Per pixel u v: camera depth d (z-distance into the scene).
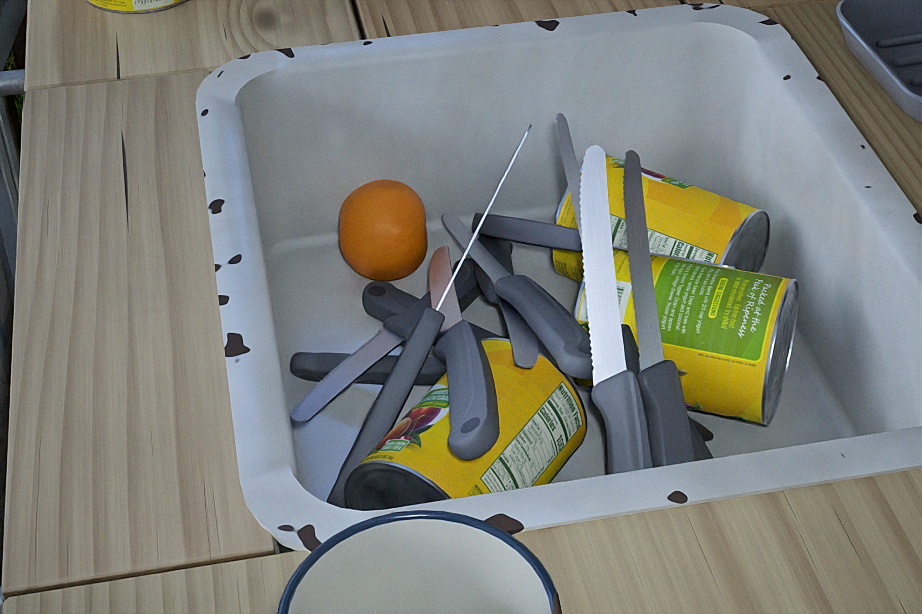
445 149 0.904
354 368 0.766
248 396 0.646
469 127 0.898
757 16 0.889
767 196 0.876
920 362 0.706
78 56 0.866
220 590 0.569
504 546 0.485
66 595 0.568
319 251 0.921
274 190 0.896
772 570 0.574
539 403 0.723
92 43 0.877
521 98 0.892
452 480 0.680
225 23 0.893
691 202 0.832
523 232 0.843
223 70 0.849
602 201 0.718
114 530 0.592
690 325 0.747
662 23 0.884
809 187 0.811
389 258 0.862
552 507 0.596
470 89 0.881
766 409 0.761
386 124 0.885
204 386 0.654
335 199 0.912
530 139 0.912
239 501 0.603
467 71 0.872
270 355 0.666
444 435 0.696
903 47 0.852
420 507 0.597
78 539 0.589
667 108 0.917
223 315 0.687
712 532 0.588
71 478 0.614
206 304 0.696
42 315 0.692
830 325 0.808
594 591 0.567
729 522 0.592
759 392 0.741
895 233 0.729
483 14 0.898
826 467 0.611
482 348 0.728
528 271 0.905
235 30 0.887
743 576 0.572
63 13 0.904
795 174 0.828
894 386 0.738
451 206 0.933
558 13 0.898
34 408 0.645
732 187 0.935
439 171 0.914
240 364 0.662
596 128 0.917
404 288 0.894
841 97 0.825
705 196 0.837
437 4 0.908
